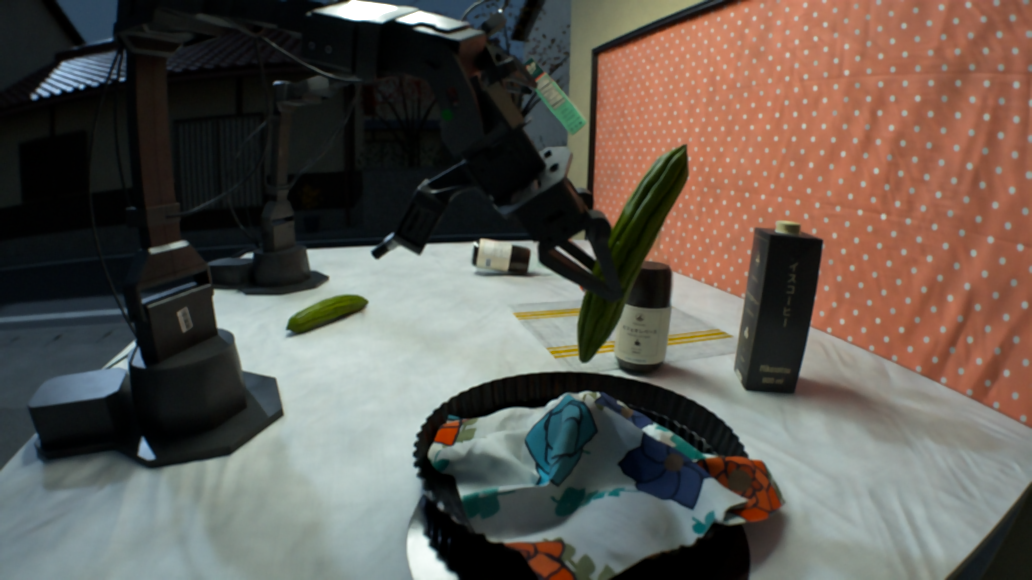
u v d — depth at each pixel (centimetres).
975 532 26.7
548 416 40.7
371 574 28.1
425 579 28.0
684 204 117.2
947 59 47.3
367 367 60.6
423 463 39.5
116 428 37.5
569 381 53.9
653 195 34.8
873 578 25.3
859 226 68.8
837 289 74.5
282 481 36.6
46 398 33.6
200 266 44.3
